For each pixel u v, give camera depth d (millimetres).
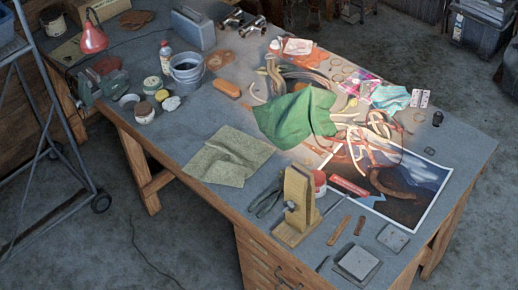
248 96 2238
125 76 2320
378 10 4481
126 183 3173
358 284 1552
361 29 4262
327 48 4079
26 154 3236
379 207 1767
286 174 1541
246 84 2299
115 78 2266
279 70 2328
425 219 1716
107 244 2845
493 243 2674
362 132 1942
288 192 1580
